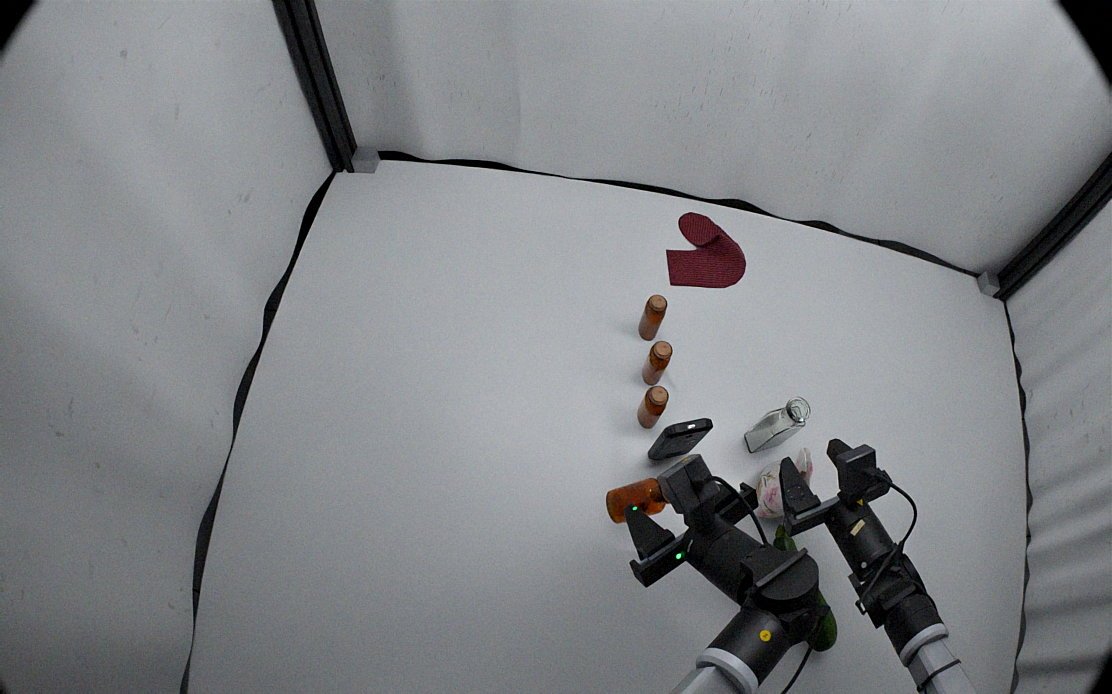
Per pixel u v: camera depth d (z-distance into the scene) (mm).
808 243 959
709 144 863
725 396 845
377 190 980
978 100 598
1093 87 441
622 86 789
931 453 812
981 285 937
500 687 683
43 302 378
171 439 640
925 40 553
